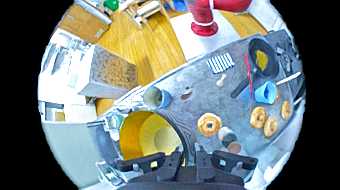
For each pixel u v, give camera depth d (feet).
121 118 1.295
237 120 1.013
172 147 0.670
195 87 1.240
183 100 1.268
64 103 3.315
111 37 6.743
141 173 0.207
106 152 1.918
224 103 1.099
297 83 0.604
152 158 0.280
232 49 1.122
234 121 1.026
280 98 0.768
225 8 0.819
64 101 3.354
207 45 1.826
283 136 0.535
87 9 3.786
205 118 1.068
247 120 0.963
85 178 0.811
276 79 0.824
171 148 0.672
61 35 3.306
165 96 1.086
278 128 0.712
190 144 0.437
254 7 2.248
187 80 1.283
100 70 2.694
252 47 0.998
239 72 1.069
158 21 5.141
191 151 0.423
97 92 3.126
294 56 0.597
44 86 1.573
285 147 0.342
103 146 1.949
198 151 0.327
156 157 0.291
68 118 3.278
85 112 4.895
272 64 0.852
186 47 1.966
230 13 3.696
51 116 2.171
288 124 0.556
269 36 0.949
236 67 1.088
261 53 0.934
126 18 6.580
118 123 1.222
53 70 2.504
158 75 4.576
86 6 3.333
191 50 1.923
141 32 5.436
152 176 0.174
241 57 1.070
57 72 2.942
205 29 1.735
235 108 1.043
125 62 4.206
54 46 2.194
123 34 6.111
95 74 2.459
